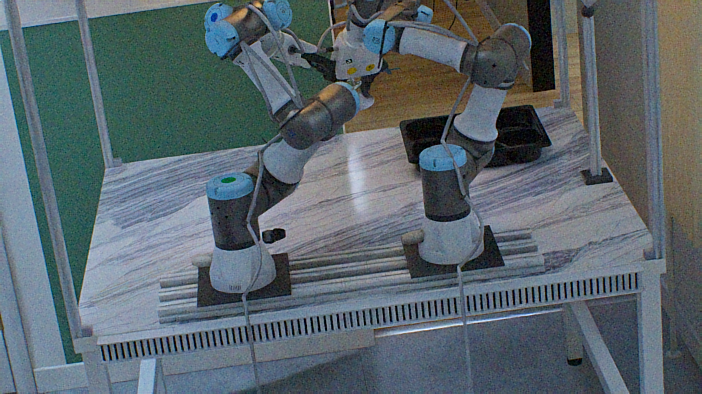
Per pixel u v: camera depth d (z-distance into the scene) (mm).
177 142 3898
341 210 3277
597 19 4565
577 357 3937
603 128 4695
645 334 2967
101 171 3909
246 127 3899
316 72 3860
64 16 3747
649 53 2735
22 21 3742
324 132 2742
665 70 3520
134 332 2866
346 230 3178
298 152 2862
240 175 2876
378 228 3169
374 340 4156
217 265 2899
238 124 3894
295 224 3236
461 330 4191
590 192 3216
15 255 3978
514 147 3368
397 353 4113
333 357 4132
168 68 3820
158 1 3754
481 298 2867
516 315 4230
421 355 4088
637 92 4183
